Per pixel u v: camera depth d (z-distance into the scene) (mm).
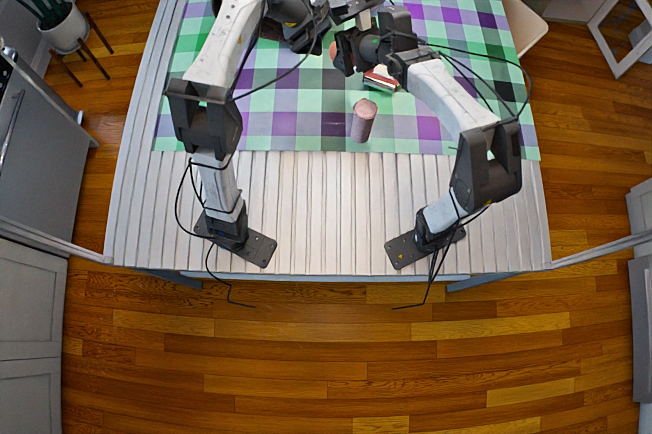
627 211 1826
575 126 1962
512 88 1054
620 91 2064
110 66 1988
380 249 911
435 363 1597
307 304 1659
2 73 1043
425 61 621
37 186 1322
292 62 1050
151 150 965
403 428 1512
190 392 1528
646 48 1734
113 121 1885
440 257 921
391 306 1666
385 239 919
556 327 1645
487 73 1064
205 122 554
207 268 838
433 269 893
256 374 1566
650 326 1440
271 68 1043
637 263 1613
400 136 994
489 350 1615
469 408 1538
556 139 1931
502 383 1570
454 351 1613
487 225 934
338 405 1538
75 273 1651
